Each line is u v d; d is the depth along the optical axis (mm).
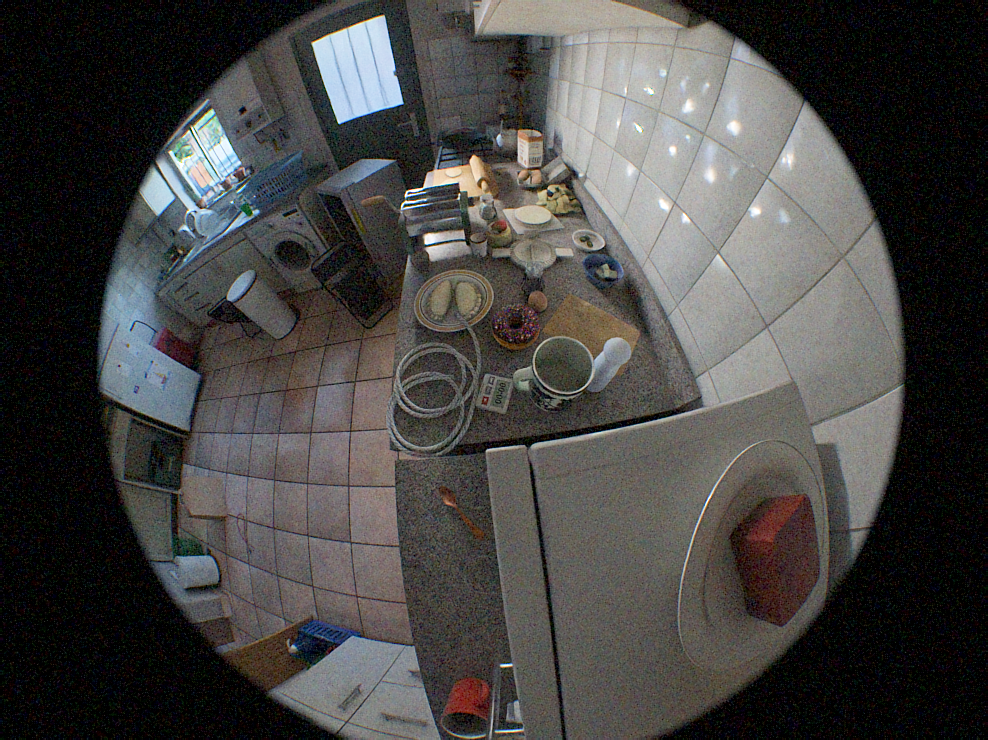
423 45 752
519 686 85
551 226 712
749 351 270
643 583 114
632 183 470
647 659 84
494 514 144
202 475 1130
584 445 159
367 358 1559
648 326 522
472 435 448
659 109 286
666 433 158
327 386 1477
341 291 1409
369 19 476
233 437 1299
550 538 134
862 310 86
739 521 116
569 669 89
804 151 89
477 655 252
